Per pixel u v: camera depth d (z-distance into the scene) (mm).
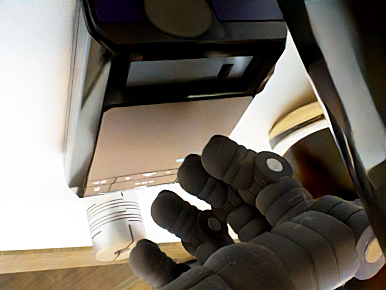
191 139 189
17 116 192
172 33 136
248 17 150
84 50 141
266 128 271
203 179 166
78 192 216
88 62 142
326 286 106
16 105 185
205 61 154
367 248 113
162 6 139
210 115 176
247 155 154
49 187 256
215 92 165
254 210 164
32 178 241
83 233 335
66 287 610
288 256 102
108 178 204
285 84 233
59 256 354
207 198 169
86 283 576
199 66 156
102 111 155
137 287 532
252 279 95
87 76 147
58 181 253
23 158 222
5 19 146
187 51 140
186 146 194
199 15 142
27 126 200
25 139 208
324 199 124
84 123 168
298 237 108
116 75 139
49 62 169
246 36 146
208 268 99
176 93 159
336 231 110
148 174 213
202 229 172
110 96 148
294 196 146
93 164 185
